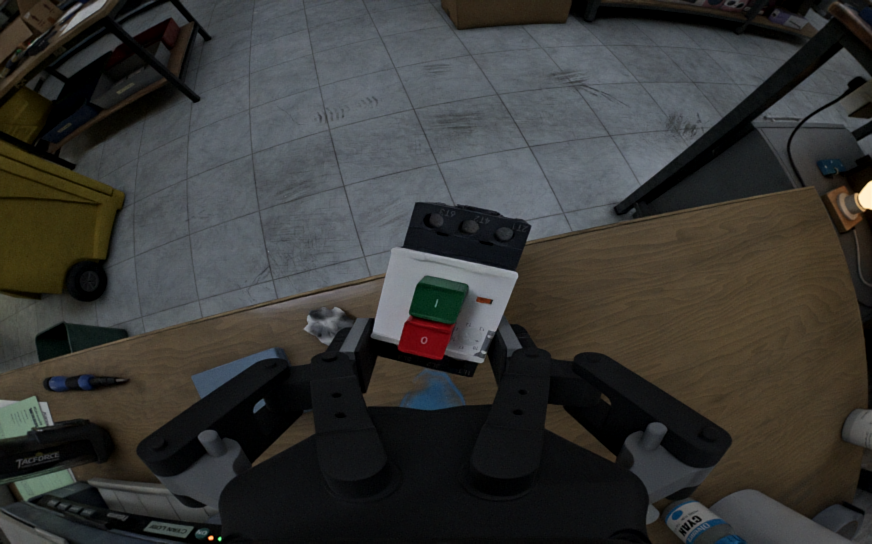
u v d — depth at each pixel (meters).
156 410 0.265
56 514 0.144
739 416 0.234
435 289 0.121
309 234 1.079
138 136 1.219
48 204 0.798
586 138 1.074
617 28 1.155
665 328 0.250
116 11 0.567
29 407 0.272
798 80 0.272
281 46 1.236
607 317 0.255
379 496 0.054
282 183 1.113
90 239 1.031
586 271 0.261
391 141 1.110
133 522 0.166
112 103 1.018
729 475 0.225
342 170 1.105
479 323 0.134
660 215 0.264
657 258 0.258
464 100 1.120
